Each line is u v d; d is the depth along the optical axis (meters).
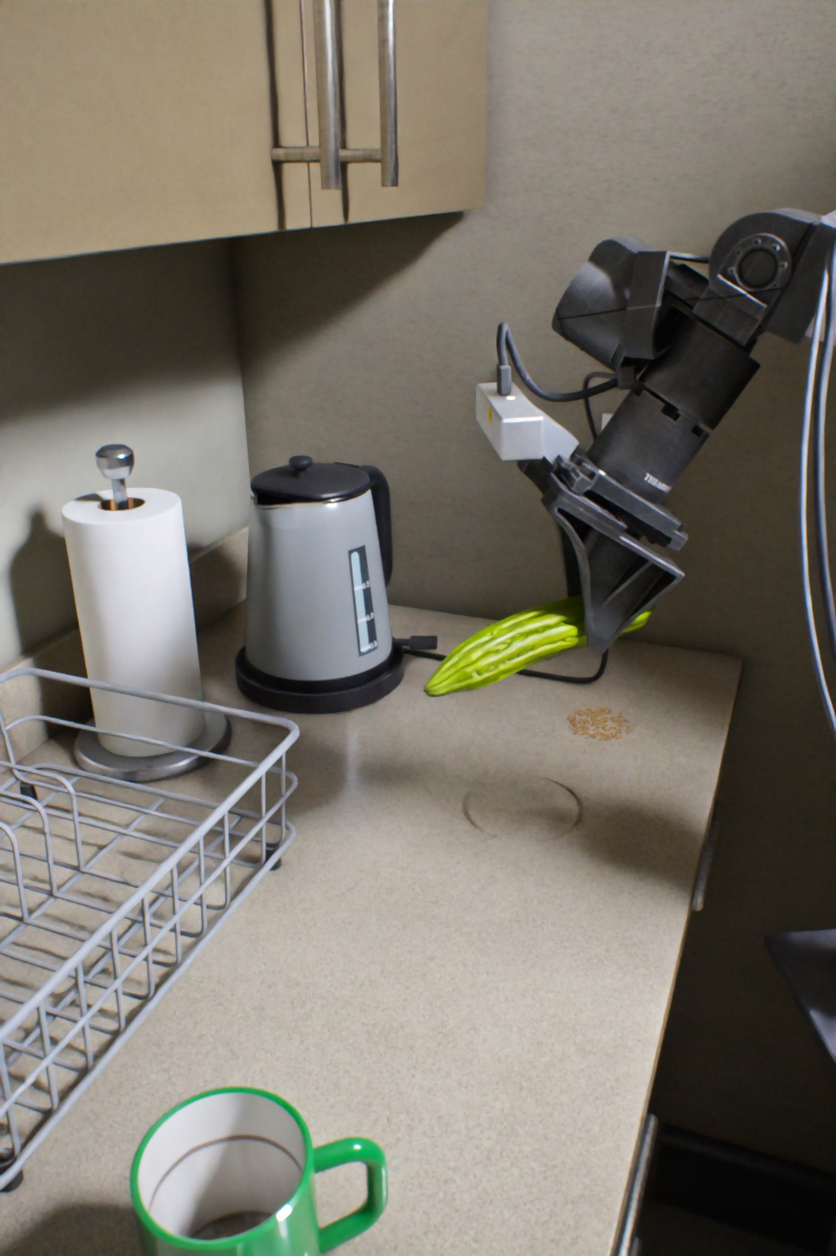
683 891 0.750
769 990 1.274
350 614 0.986
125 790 0.880
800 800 1.156
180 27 0.517
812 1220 1.374
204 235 0.563
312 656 0.988
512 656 0.633
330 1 0.570
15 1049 0.593
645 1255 1.398
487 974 0.675
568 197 0.997
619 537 0.604
